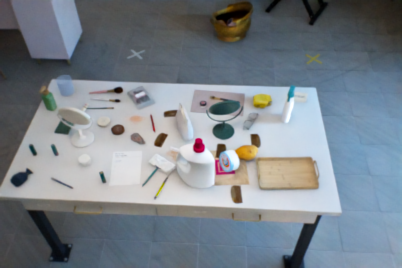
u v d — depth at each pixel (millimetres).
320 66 3670
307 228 2001
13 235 2539
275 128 2111
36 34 3455
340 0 4459
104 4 4456
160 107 2231
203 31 4081
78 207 1898
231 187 1852
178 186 1864
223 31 3835
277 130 2101
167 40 3980
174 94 2303
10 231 2557
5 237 2529
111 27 4144
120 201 1812
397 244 2468
